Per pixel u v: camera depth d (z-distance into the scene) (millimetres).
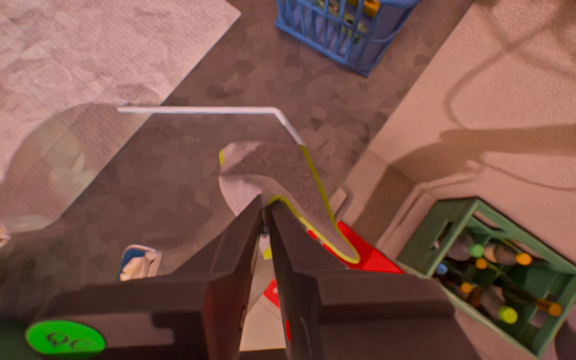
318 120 263
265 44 275
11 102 276
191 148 264
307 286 59
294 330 76
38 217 234
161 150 265
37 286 253
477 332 1045
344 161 257
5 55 283
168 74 274
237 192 187
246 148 247
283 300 91
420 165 928
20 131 272
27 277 244
